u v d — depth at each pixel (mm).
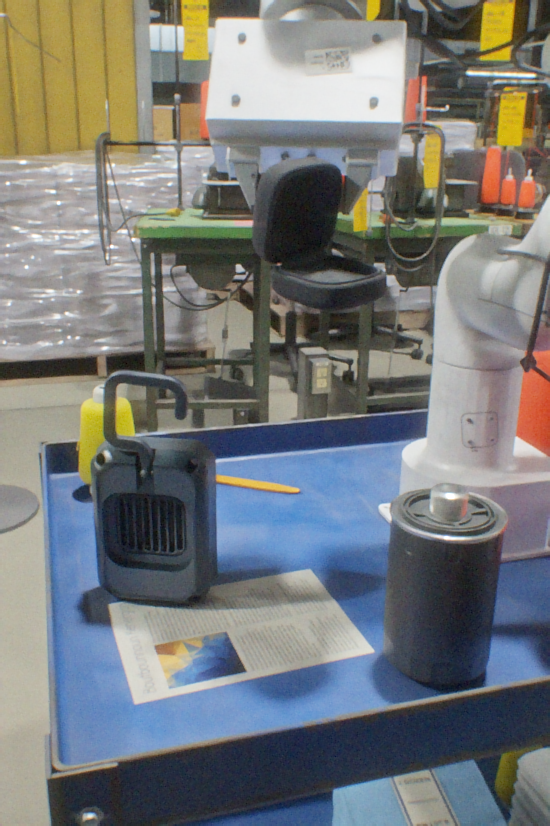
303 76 530
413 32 571
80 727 514
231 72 535
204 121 2885
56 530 767
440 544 511
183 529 629
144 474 605
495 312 599
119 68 4306
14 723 1473
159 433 909
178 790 450
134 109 4391
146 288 2594
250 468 917
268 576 692
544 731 518
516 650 597
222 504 826
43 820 1266
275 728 458
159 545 636
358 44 535
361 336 2714
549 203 565
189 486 604
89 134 4368
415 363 3859
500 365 683
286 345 3575
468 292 639
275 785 469
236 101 526
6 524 2184
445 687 556
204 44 2835
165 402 2729
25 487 2453
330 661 582
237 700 540
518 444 790
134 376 581
